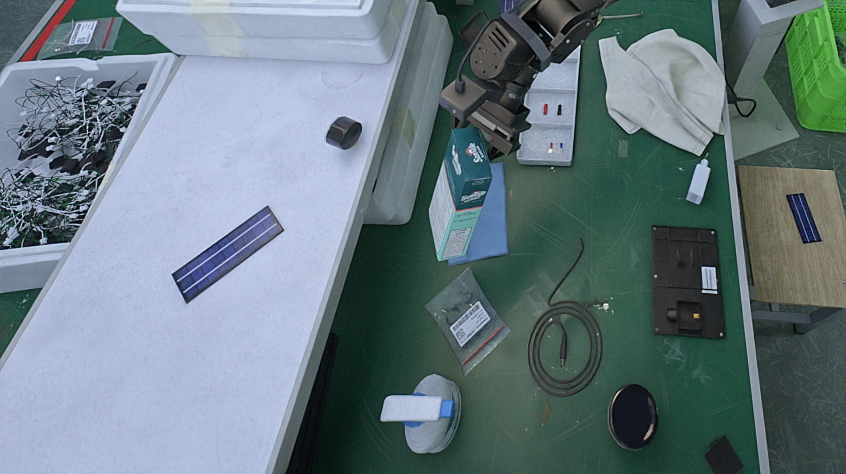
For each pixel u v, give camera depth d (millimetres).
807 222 1431
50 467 656
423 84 1172
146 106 1113
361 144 848
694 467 936
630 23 1401
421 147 1167
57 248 970
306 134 857
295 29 849
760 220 1434
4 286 1045
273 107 881
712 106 1254
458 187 807
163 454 659
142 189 814
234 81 905
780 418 1597
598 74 1318
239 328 721
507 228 1124
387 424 962
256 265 759
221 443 663
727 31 2286
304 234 779
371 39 880
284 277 751
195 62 923
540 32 826
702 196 1115
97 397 688
